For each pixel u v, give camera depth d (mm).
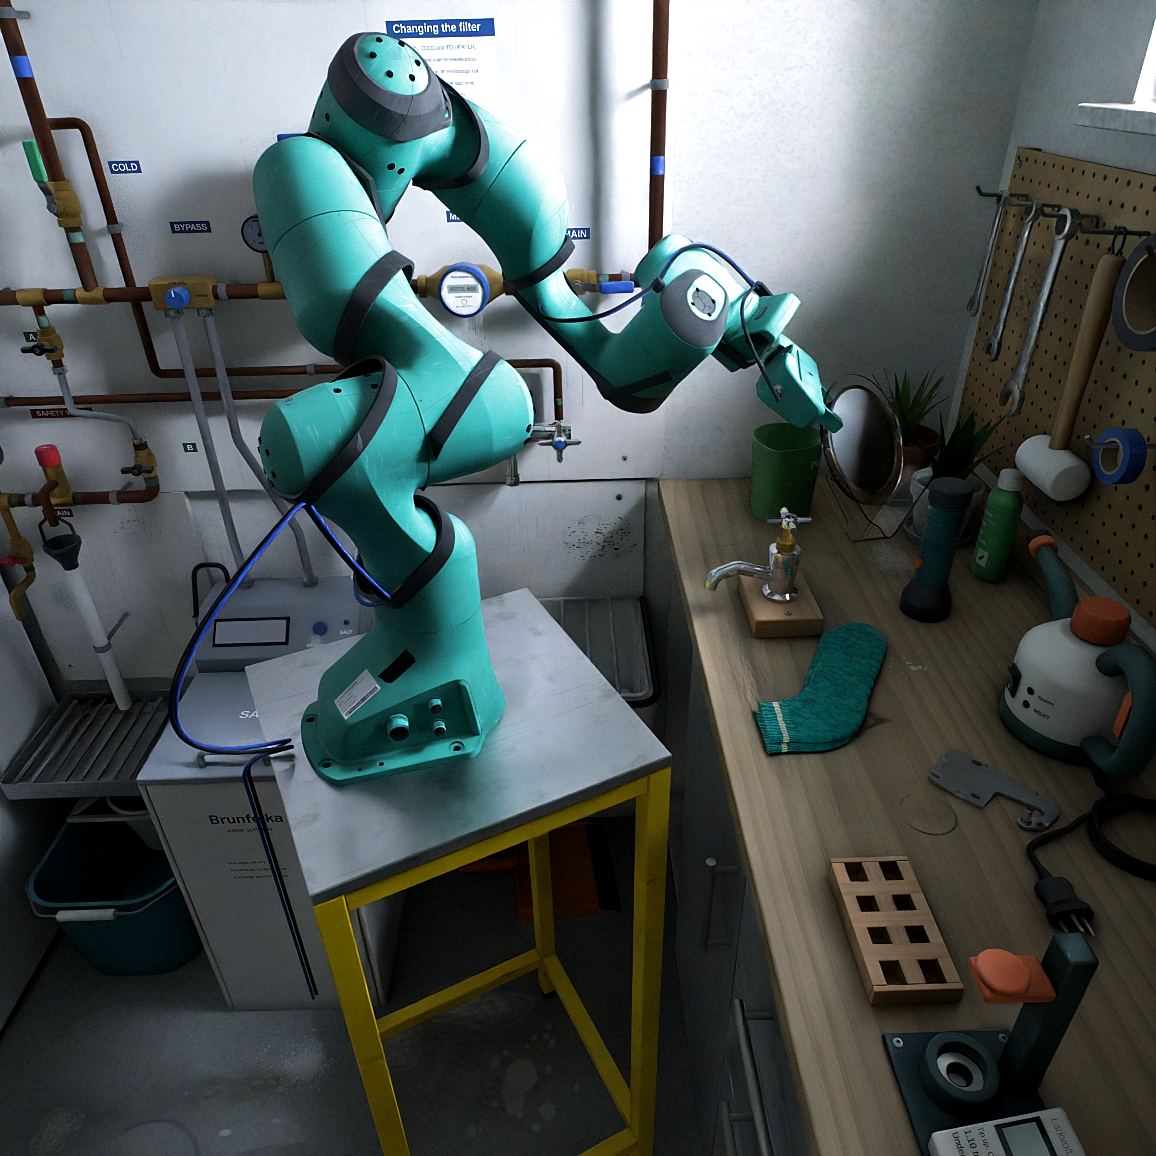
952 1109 612
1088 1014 683
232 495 1573
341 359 804
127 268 1315
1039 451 1095
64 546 1499
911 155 1300
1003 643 1105
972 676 1049
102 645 1581
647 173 1288
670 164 1282
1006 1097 625
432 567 808
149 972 1689
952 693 1022
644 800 924
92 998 1662
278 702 982
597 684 998
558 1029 1589
